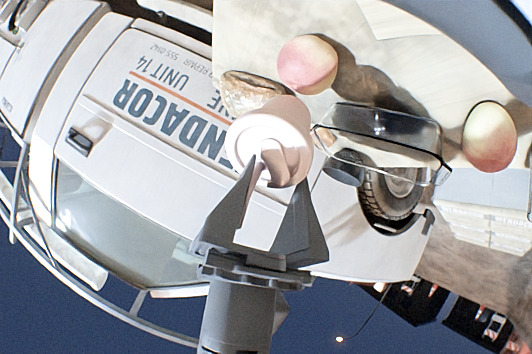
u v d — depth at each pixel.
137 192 0.700
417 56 0.137
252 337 0.095
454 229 0.990
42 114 0.526
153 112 0.707
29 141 0.531
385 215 1.052
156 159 0.718
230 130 0.158
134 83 0.674
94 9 0.528
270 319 0.112
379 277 1.071
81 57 0.575
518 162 0.103
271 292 0.123
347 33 0.168
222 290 0.116
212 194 0.781
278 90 0.336
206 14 0.665
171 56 0.711
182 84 0.732
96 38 0.588
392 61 0.166
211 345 0.090
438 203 0.834
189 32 1.395
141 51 0.670
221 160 0.786
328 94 0.305
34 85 0.462
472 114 0.118
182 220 0.751
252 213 0.826
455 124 0.173
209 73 0.759
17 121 0.435
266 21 0.206
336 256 0.955
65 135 0.586
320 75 0.186
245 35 0.251
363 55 0.186
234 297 0.111
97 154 0.644
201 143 0.763
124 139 0.678
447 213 0.851
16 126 0.435
